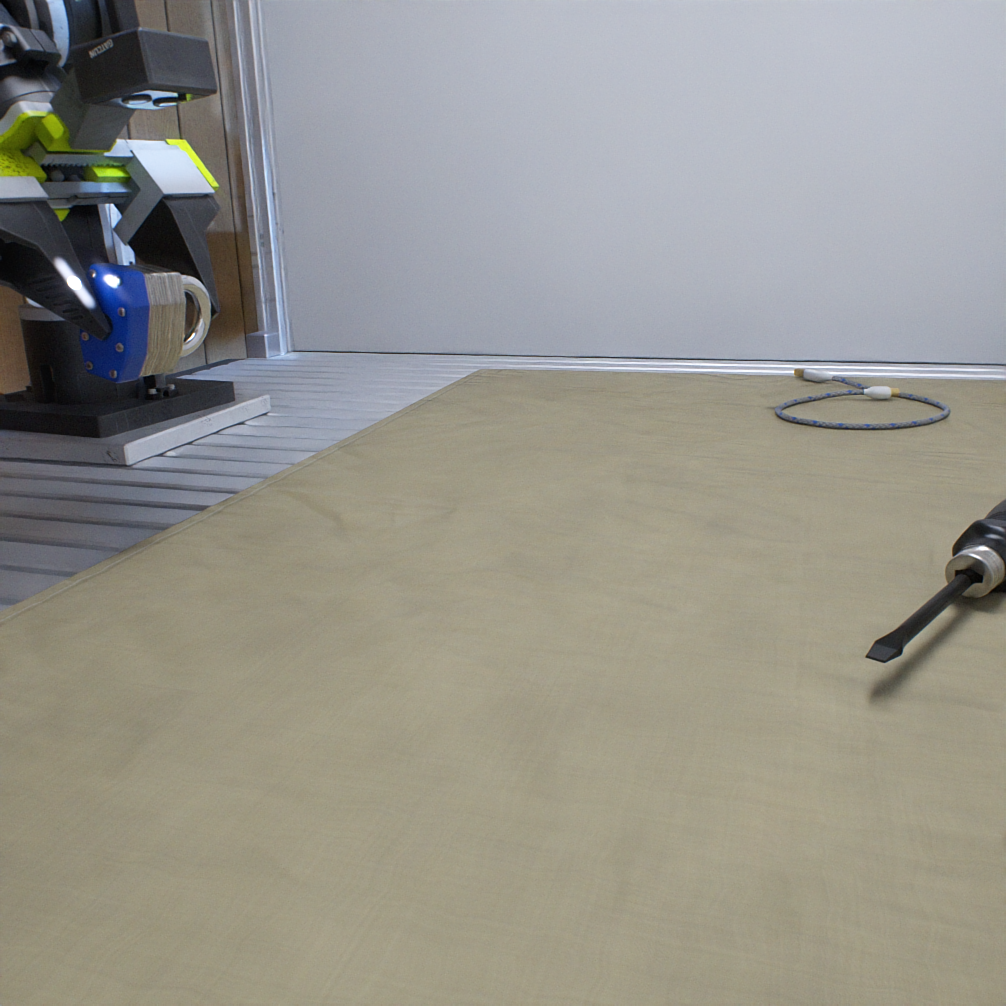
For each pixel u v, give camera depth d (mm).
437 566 443
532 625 379
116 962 214
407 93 1031
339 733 304
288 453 665
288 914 227
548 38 972
